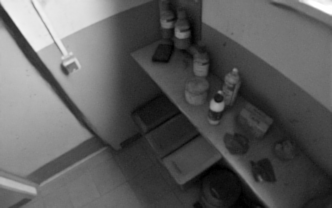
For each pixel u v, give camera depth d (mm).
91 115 1279
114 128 1541
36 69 919
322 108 459
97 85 1133
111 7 837
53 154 1466
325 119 464
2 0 544
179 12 724
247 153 635
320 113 472
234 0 541
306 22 383
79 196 1548
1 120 965
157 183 1591
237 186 1135
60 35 783
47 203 1509
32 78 937
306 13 349
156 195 1526
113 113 1405
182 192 1524
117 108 1393
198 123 731
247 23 553
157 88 1506
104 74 1108
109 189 1582
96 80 1102
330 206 358
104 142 1769
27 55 826
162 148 1224
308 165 573
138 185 1592
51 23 720
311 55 417
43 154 1391
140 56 1010
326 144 496
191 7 735
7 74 828
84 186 1607
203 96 740
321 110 465
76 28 809
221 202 1084
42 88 1019
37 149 1313
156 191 1548
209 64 889
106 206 1487
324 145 504
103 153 1809
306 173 557
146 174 1650
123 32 981
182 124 1320
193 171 1112
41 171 1514
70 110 1273
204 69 821
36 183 1570
